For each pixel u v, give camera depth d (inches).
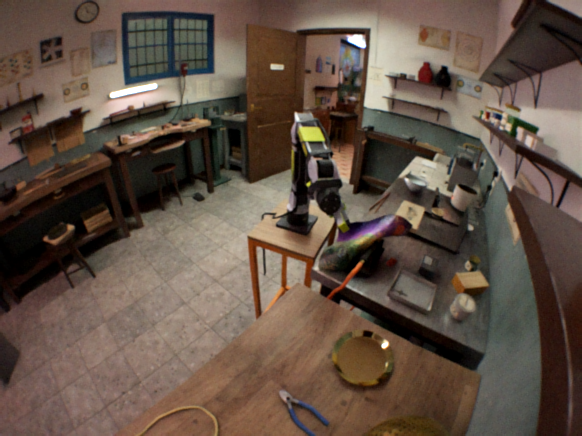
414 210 39.50
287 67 107.65
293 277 73.14
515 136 18.05
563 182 12.22
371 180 114.07
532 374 8.45
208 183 114.02
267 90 106.36
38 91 47.07
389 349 19.45
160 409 14.07
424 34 69.44
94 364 41.61
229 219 98.51
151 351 48.68
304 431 13.83
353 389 16.75
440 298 24.59
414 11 65.71
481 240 34.32
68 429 25.03
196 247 83.05
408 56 79.55
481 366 16.81
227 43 106.03
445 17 59.19
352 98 203.31
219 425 13.84
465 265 28.49
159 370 44.89
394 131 101.82
